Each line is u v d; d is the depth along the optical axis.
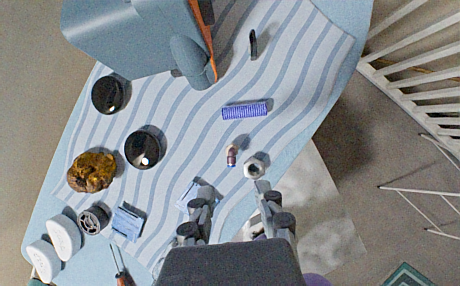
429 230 1.096
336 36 0.244
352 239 0.473
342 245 0.477
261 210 0.116
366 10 0.237
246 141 0.270
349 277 1.216
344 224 0.470
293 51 0.252
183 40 0.172
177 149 0.279
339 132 1.108
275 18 0.248
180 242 0.092
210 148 0.275
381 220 1.151
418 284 1.181
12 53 0.200
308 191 0.466
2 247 0.351
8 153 0.267
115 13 0.135
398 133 1.079
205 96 0.267
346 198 1.151
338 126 1.104
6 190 0.296
